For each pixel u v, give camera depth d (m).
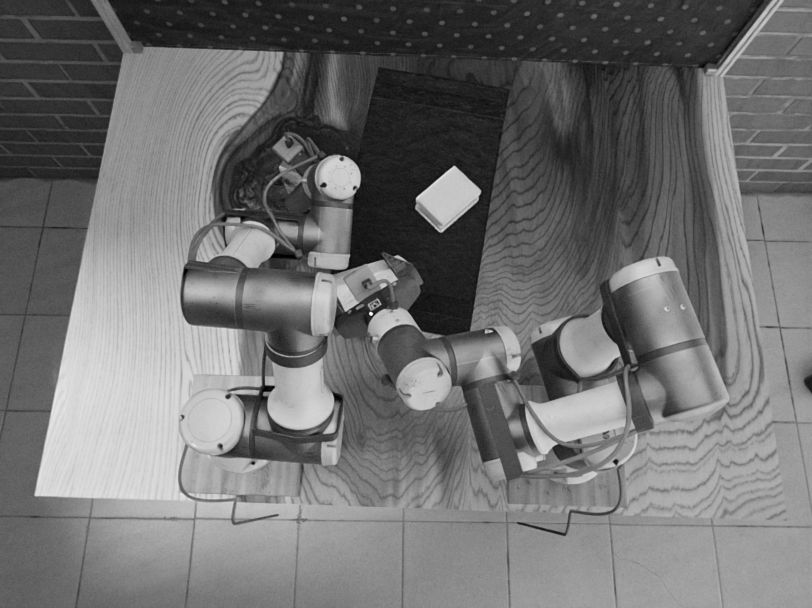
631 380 0.668
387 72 1.253
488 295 1.120
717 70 1.253
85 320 1.093
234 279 0.697
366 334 0.850
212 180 1.179
